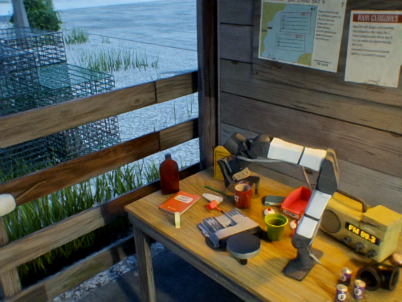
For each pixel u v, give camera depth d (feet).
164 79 7.796
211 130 8.077
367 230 4.961
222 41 7.094
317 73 5.897
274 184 6.878
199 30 7.386
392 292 4.543
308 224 4.689
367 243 5.014
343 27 5.404
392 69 5.111
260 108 6.941
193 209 6.241
